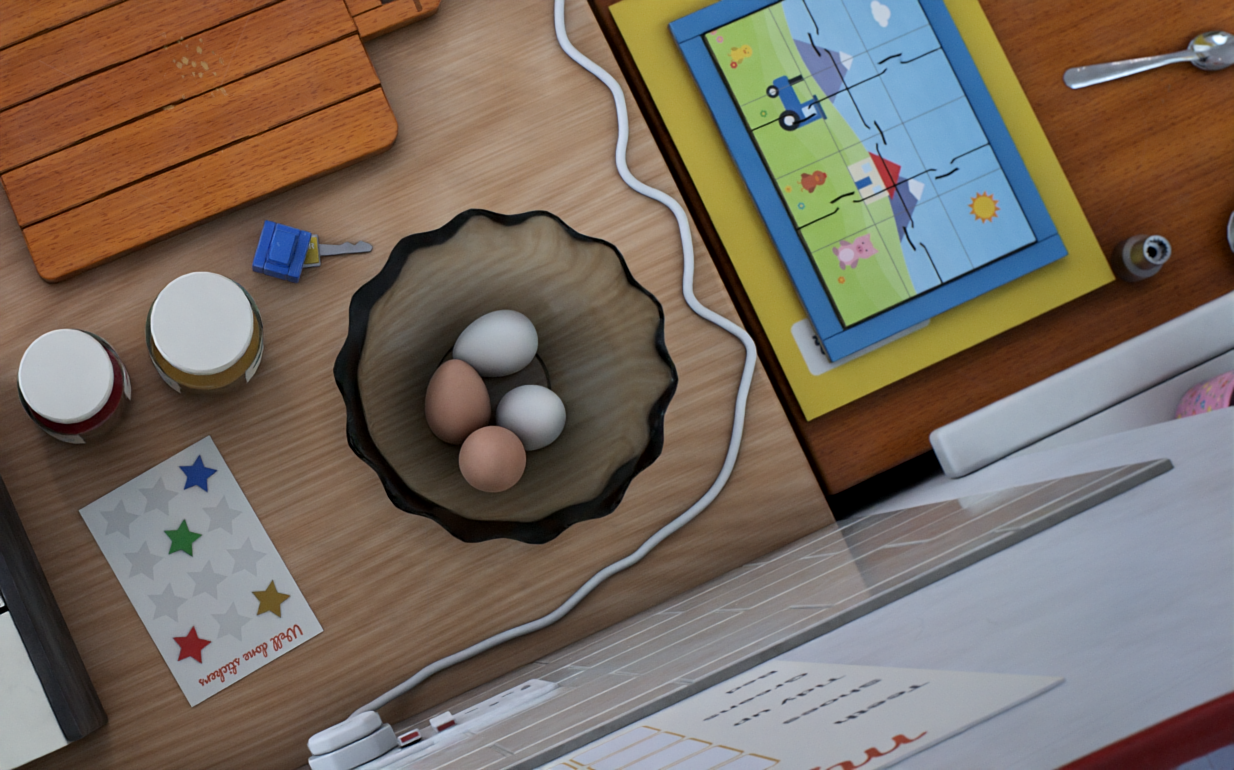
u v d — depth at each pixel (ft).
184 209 4.321
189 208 4.322
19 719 3.671
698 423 4.334
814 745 1.846
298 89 4.349
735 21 4.500
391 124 4.341
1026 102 4.495
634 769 2.205
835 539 3.864
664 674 2.877
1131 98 4.543
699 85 4.469
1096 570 2.129
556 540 4.308
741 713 2.258
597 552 4.305
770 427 4.333
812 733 1.915
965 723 1.626
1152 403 4.167
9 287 4.364
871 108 4.453
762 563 4.116
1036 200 4.441
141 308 4.359
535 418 4.145
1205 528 2.064
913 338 4.439
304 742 4.264
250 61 4.355
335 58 4.356
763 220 4.446
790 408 4.476
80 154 4.334
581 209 4.382
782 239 4.432
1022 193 4.443
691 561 4.303
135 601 4.291
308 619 4.288
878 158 4.441
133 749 4.263
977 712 1.648
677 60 4.504
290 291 4.363
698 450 4.328
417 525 4.311
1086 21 4.562
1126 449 3.215
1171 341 4.180
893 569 2.868
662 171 4.390
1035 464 3.704
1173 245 4.508
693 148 4.483
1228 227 4.465
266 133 4.339
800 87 4.457
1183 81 4.547
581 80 4.411
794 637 2.657
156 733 4.266
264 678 4.278
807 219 4.427
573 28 4.423
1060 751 1.399
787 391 4.474
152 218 4.319
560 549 4.306
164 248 4.373
